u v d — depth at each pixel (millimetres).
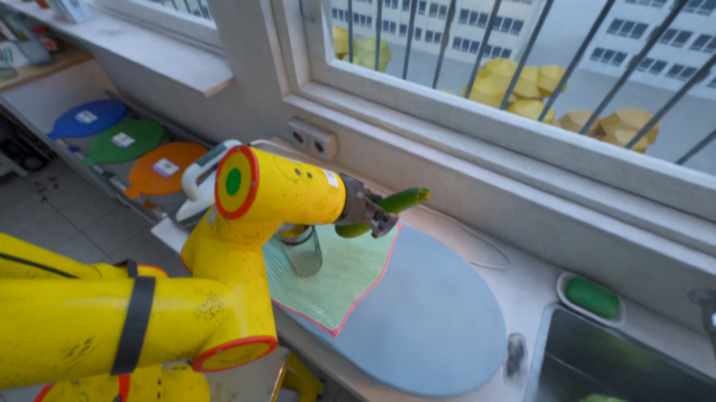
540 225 600
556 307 589
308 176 325
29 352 185
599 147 528
